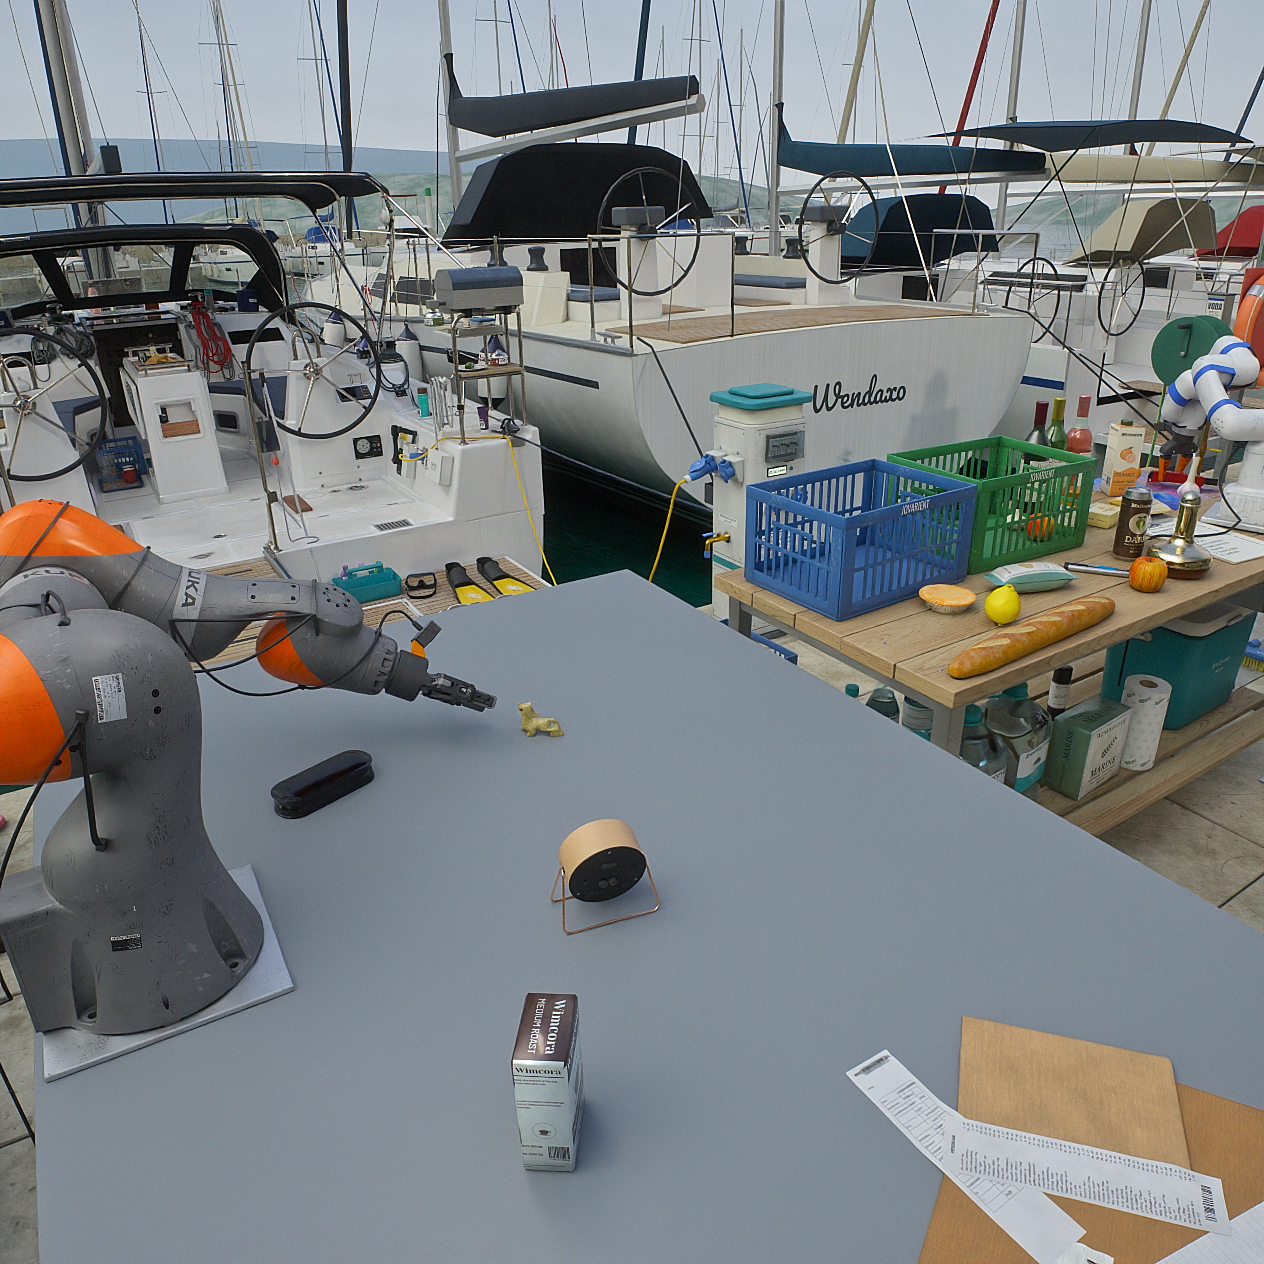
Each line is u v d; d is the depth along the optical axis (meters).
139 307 8.574
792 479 2.066
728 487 3.608
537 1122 0.811
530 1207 0.809
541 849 1.286
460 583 5.236
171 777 0.964
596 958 1.093
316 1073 0.945
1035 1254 0.751
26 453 5.226
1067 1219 0.777
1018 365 7.349
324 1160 0.853
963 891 1.184
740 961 1.083
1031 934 1.108
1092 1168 0.818
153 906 0.974
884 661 1.709
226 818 1.364
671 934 1.127
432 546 5.426
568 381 6.176
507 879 1.228
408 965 1.086
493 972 1.075
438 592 5.137
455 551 5.515
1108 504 2.445
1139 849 2.503
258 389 6.996
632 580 2.230
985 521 2.048
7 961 2.186
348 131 14.791
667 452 5.840
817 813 1.350
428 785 1.438
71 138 8.990
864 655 1.752
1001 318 7.061
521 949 1.109
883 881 1.207
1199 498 1.999
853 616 1.881
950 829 1.306
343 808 1.384
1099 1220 0.775
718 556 3.775
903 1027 0.986
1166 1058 0.924
